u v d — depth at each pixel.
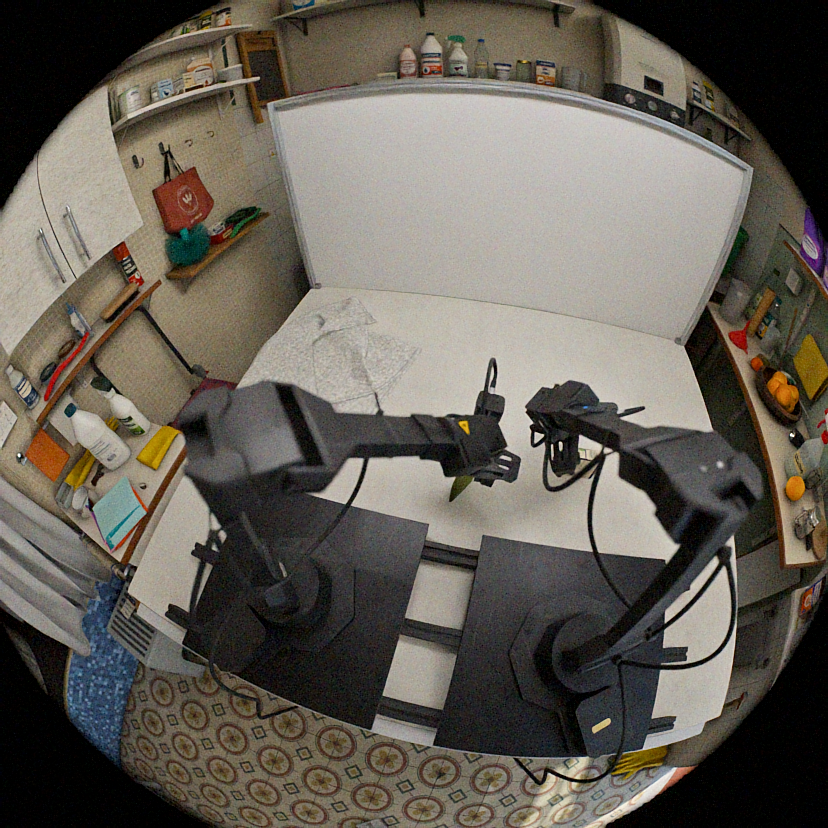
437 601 0.568
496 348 0.946
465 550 0.594
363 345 0.942
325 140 0.766
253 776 0.790
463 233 0.917
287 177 0.858
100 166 0.503
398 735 0.425
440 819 0.686
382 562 0.584
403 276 1.090
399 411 0.831
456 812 0.705
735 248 0.957
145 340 1.071
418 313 1.060
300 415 0.283
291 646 0.487
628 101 0.827
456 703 0.429
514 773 0.800
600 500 0.657
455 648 0.514
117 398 0.795
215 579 0.565
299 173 0.861
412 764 0.865
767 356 0.835
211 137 1.018
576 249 0.849
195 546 0.611
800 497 0.477
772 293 0.726
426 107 0.648
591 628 0.414
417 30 0.953
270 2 0.715
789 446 0.612
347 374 0.905
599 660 0.323
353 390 0.870
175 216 0.980
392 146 0.753
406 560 0.584
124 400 0.815
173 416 1.288
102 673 0.814
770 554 0.682
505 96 0.579
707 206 0.588
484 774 0.814
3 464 0.531
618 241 0.784
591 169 0.659
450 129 0.684
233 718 0.957
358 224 0.971
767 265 0.851
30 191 0.309
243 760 0.836
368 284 1.149
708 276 0.737
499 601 0.527
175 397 1.282
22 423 0.613
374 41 1.034
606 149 0.603
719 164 0.476
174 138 0.854
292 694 0.442
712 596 0.486
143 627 0.875
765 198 0.723
